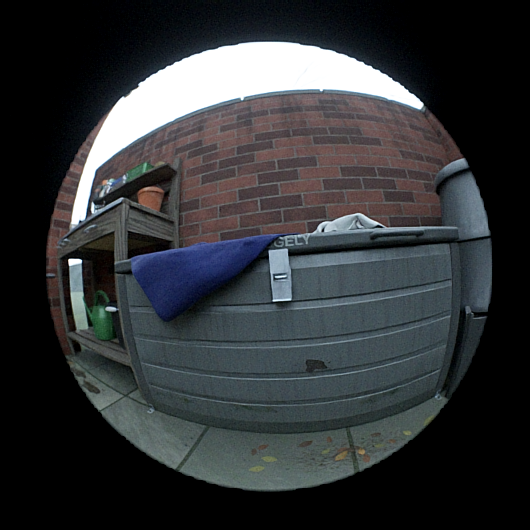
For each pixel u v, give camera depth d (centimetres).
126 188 98.8
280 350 45.2
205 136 103.4
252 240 44.2
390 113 85.2
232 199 99.1
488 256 29.6
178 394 49.5
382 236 37.8
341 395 42.5
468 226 39.4
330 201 91.8
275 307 46.1
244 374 46.9
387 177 87.0
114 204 58.7
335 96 91.3
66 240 64.4
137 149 113.5
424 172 82.7
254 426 46.2
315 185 93.0
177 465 24.7
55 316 65.2
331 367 43.3
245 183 98.3
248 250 43.7
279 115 96.6
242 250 44.0
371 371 41.6
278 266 44.2
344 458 28.1
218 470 26.8
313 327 44.2
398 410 39.5
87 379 53.2
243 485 21.2
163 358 50.2
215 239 99.9
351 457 27.6
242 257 43.5
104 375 66.0
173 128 108.3
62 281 75.4
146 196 82.9
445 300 38.5
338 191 91.2
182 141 106.0
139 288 51.8
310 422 43.8
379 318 41.9
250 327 46.4
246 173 98.4
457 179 40.6
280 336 45.3
